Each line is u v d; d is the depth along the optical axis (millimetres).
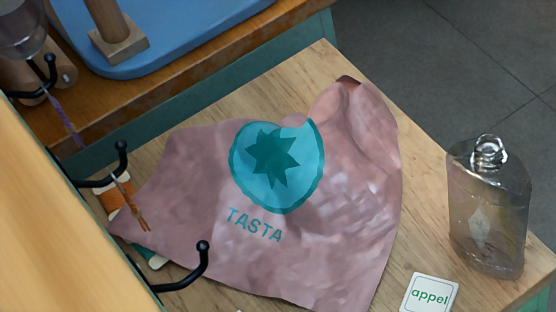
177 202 964
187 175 969
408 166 983
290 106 1038
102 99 1031
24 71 1016
